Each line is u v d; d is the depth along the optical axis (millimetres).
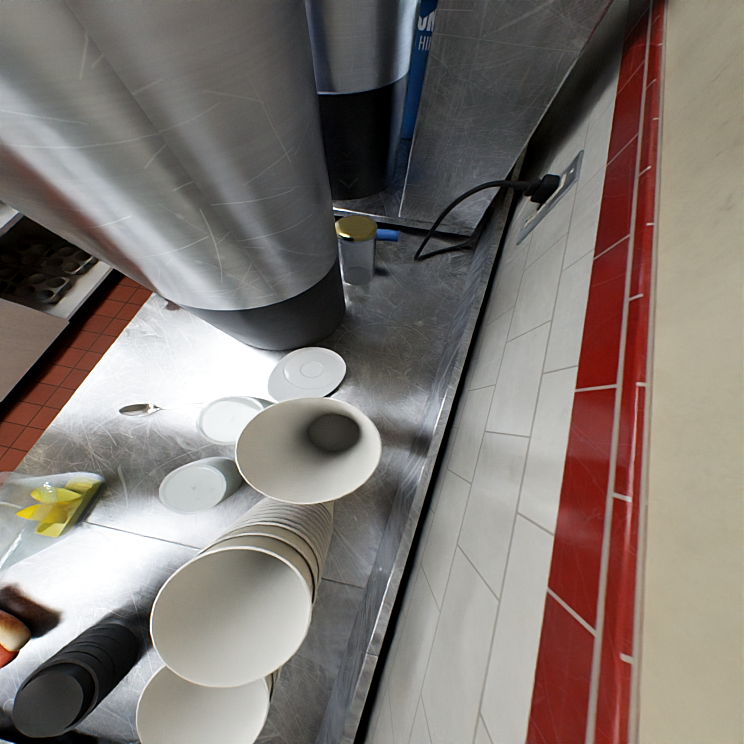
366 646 268
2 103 98
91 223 158
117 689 325
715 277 117
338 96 374
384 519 387
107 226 161
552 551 135
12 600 353
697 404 106
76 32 86
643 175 178
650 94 206
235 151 138
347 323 492
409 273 530
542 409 197
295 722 316
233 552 217
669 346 125
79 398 443
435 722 178
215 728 186
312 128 167
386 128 439
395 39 334
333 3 289
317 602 354
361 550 374
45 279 1422
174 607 156
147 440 421
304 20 131
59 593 356
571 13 249
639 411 121
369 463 195
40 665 299
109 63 94
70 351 1417
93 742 310
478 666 161
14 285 1415
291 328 375
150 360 466
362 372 461
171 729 181
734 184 125
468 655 173
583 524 124
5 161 120
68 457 412
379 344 479
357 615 344
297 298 304
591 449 135
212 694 206
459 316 450
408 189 470
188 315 496
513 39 273
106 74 96
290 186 177
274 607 183
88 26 86
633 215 172
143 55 96
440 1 258
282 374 450
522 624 143
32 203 147
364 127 420
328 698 323
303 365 458
